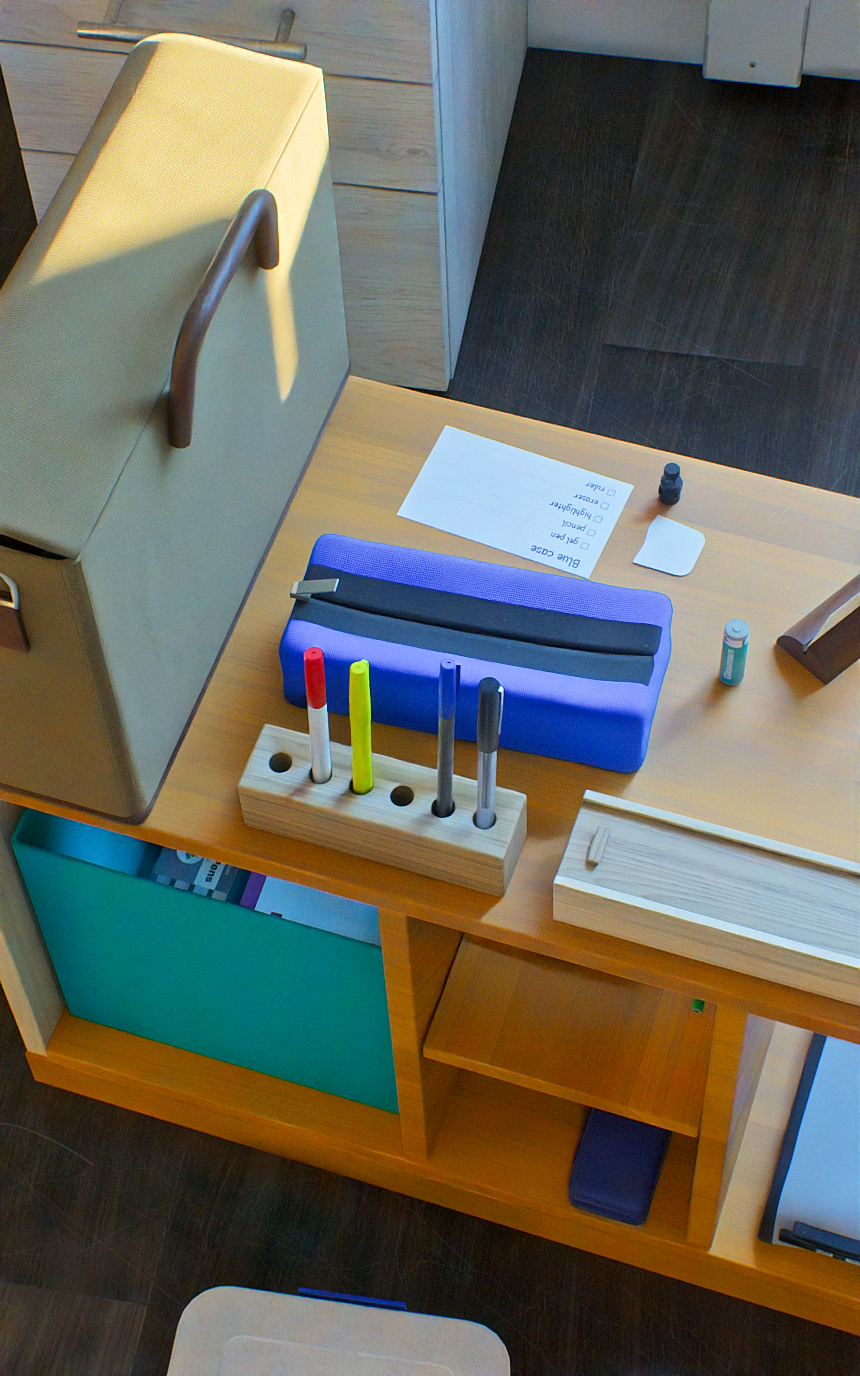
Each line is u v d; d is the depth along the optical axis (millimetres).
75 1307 1776
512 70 2339
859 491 2138
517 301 2264
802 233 2297
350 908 1819
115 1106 1857
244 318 1395
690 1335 1751
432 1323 1627
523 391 2208
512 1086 1787
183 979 1705
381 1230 1799
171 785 1478
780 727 1487
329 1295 1641
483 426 1615
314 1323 1629
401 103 1916
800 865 1393
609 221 2313
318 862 1448
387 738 1491
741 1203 1736
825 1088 1748
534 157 2359
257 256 1387
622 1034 1608
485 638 1470
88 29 1851
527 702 1436
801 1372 1735
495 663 1453
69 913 1677
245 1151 1835
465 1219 1802
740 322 2243
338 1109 1782
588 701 1430
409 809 1413
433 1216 1804
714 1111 1536
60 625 1292
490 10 2139
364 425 1619
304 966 1624
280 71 1419
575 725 1443
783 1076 1785
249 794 1428
